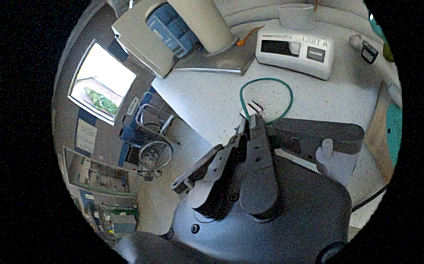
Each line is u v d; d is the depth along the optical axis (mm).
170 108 1839
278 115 148
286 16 105
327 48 87
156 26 251
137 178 1820
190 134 1472
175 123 1797
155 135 1744
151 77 1348
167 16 240
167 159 1495
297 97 143
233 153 61
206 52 330
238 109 189
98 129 773
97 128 752
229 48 274
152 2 238
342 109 93
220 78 258
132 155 949
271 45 157
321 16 159
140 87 1259
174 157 1432
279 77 176
